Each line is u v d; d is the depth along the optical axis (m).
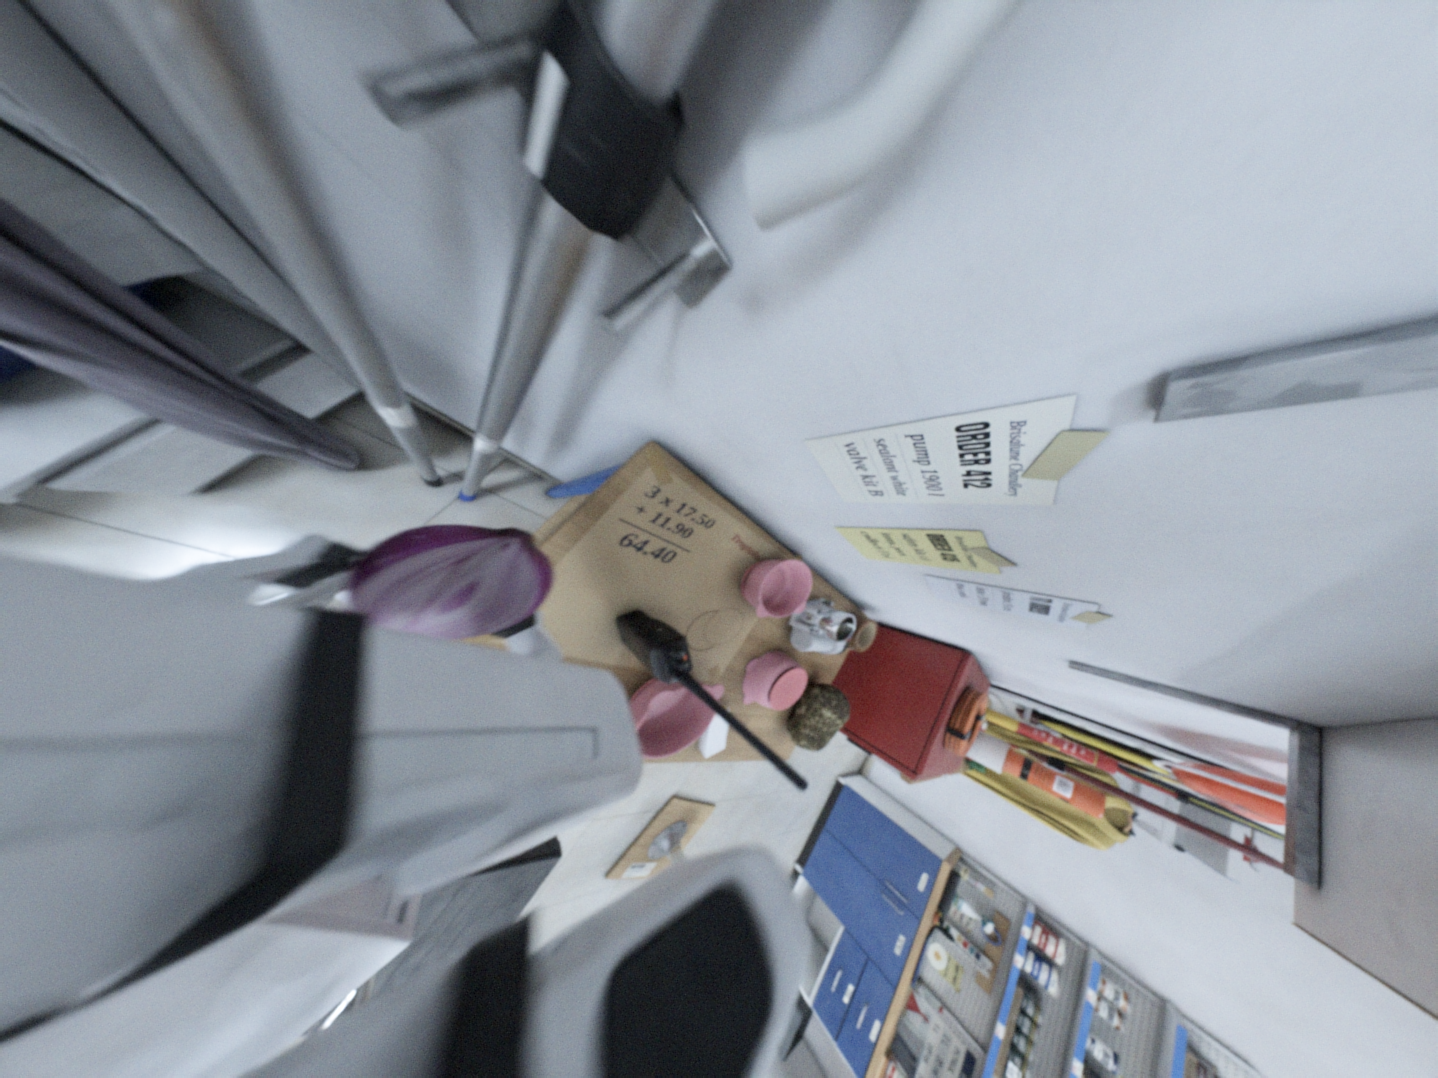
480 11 0.103
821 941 2.552
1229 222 0.083
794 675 0.512
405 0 0.110
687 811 1.621
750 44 0.088
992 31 0.059
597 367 0.275
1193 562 0.195
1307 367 0.094
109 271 0.295
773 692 0.480
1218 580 0.200
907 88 0.065
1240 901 1.778
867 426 0.205
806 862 2.590
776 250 0.133
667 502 0.364
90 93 0.208
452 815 0.067
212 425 0.343
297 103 0.163
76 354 0.215
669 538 0.375
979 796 2.607
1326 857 0.281
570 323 0.235
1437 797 0.218
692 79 0.099
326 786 0.054
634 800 1.413
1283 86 0.066
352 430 0.702
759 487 0.366
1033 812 1.614
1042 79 0.076
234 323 0.449
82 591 0.053
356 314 0.176
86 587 0.054
